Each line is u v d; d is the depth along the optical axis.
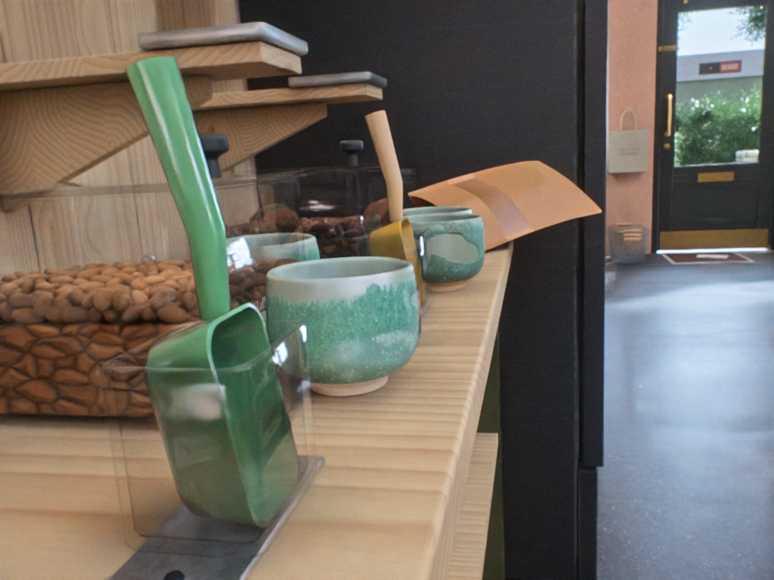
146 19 0.955
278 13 1.287
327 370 0.402
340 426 0.380
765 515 1.715
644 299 4.129
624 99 5.589
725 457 2.035
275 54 0.595
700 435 2.195
